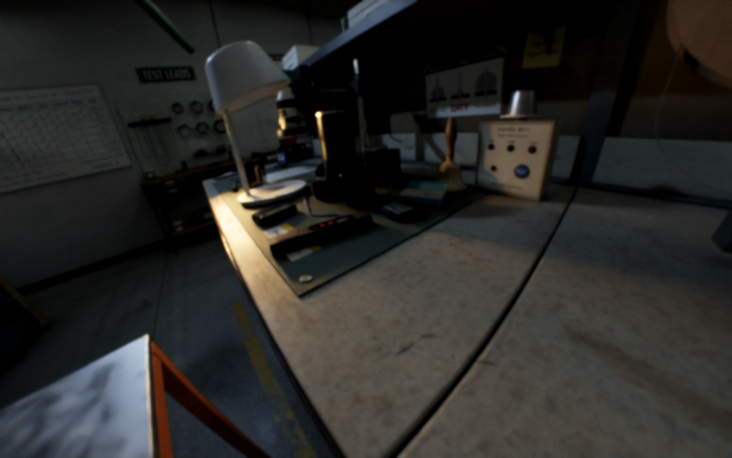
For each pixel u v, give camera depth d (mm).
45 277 1880
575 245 237
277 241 281
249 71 386
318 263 262
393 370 137
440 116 757
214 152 2656
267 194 535
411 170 721
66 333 1282
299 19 2721
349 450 98
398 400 119
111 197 2102
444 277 219
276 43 2666
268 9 2450
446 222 335
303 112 671
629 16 315
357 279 232
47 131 1619
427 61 705
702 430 75
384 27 532
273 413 834
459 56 618
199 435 752
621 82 372
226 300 1547
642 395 94
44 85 1519
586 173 470
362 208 417
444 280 215
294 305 204
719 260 174
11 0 1241
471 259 241
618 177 414
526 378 117
